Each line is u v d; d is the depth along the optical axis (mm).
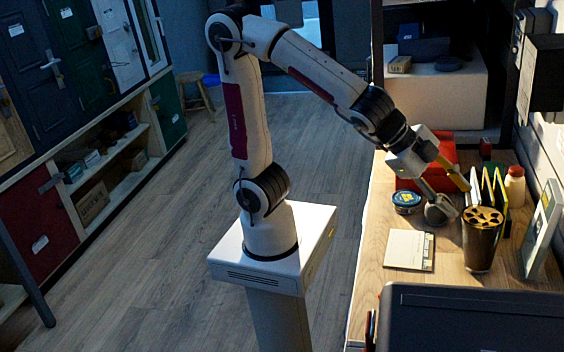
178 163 3734
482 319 575
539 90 893
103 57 2916
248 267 1178
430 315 591
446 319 583
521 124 975
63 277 2643
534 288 997
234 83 981
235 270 1202
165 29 4372
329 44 5186
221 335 2124
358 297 1039
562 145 1000
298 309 1321
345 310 2159
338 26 5048
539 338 541
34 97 2384
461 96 1532
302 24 5135
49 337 2251
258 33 900
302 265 1152
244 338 2092
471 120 1567
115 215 3138
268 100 4737
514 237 1147
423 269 1085
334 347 1987
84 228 2879
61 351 2163
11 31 2242
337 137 3777
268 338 1346
